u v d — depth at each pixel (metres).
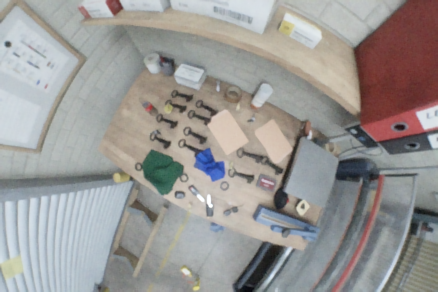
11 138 0.195
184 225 1.425
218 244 1.385
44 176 0.407
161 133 0.723
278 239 0.621
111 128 0.726
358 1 0.115
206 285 1.252
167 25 0.225
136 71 0.878
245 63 0.558
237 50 0.502
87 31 0.373
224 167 0.694
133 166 0.687
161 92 0.769
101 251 1.080
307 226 0.560
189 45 0.583
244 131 0.730
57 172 0.500
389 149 0.158
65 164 0.555
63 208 0.531
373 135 0.169
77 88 0.490
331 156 0.614
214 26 0.212
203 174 0.688
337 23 0.199
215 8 0.195
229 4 0.175
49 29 0.197
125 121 0.734
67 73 0.389
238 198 0.667
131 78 0.868
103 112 0.756
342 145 0.703
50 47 0.245
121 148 0.704
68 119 0.504
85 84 0.529
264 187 0.664
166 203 1.470
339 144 0.717
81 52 0.410
